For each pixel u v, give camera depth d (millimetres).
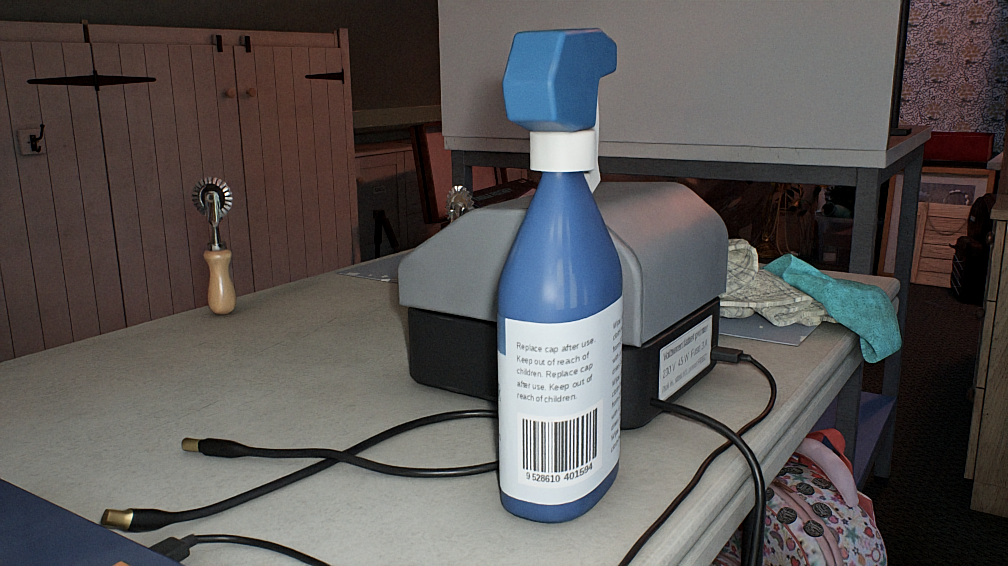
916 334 3196
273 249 3258
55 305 2569
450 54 1711
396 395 647
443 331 631
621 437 568
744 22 1400
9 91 2384
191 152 2901
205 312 881
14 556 396
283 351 754
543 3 1581
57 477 522
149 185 2784
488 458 540
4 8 2343
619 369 489
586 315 438
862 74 1325
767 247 4532
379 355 739
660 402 569
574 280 430
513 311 436
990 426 1874
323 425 594
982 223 3529
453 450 552
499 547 438
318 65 3335
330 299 925
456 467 515
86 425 599
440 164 3898
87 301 2653
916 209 1888
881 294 811
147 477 520
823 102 1363
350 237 3604
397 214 4496
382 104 4464
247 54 3046
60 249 2563
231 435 579
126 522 436
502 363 449
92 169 2614
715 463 528
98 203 2644
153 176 2792
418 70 4262
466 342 621
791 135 1400
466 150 1748
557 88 405
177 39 2824
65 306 2596
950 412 2474
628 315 543
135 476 522
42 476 524
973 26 4098
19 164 2431
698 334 634
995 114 4124
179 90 2833
